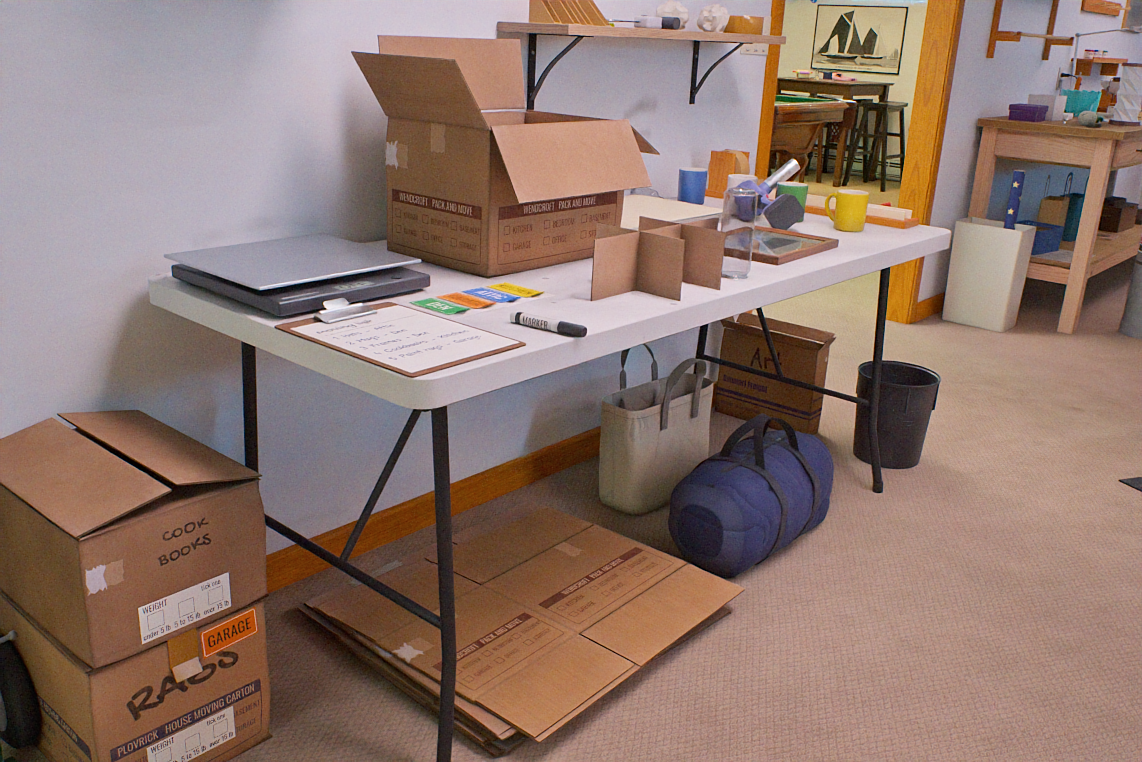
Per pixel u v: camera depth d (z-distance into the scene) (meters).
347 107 2.064
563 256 2.046
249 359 1.874
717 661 2.043
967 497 2.843
